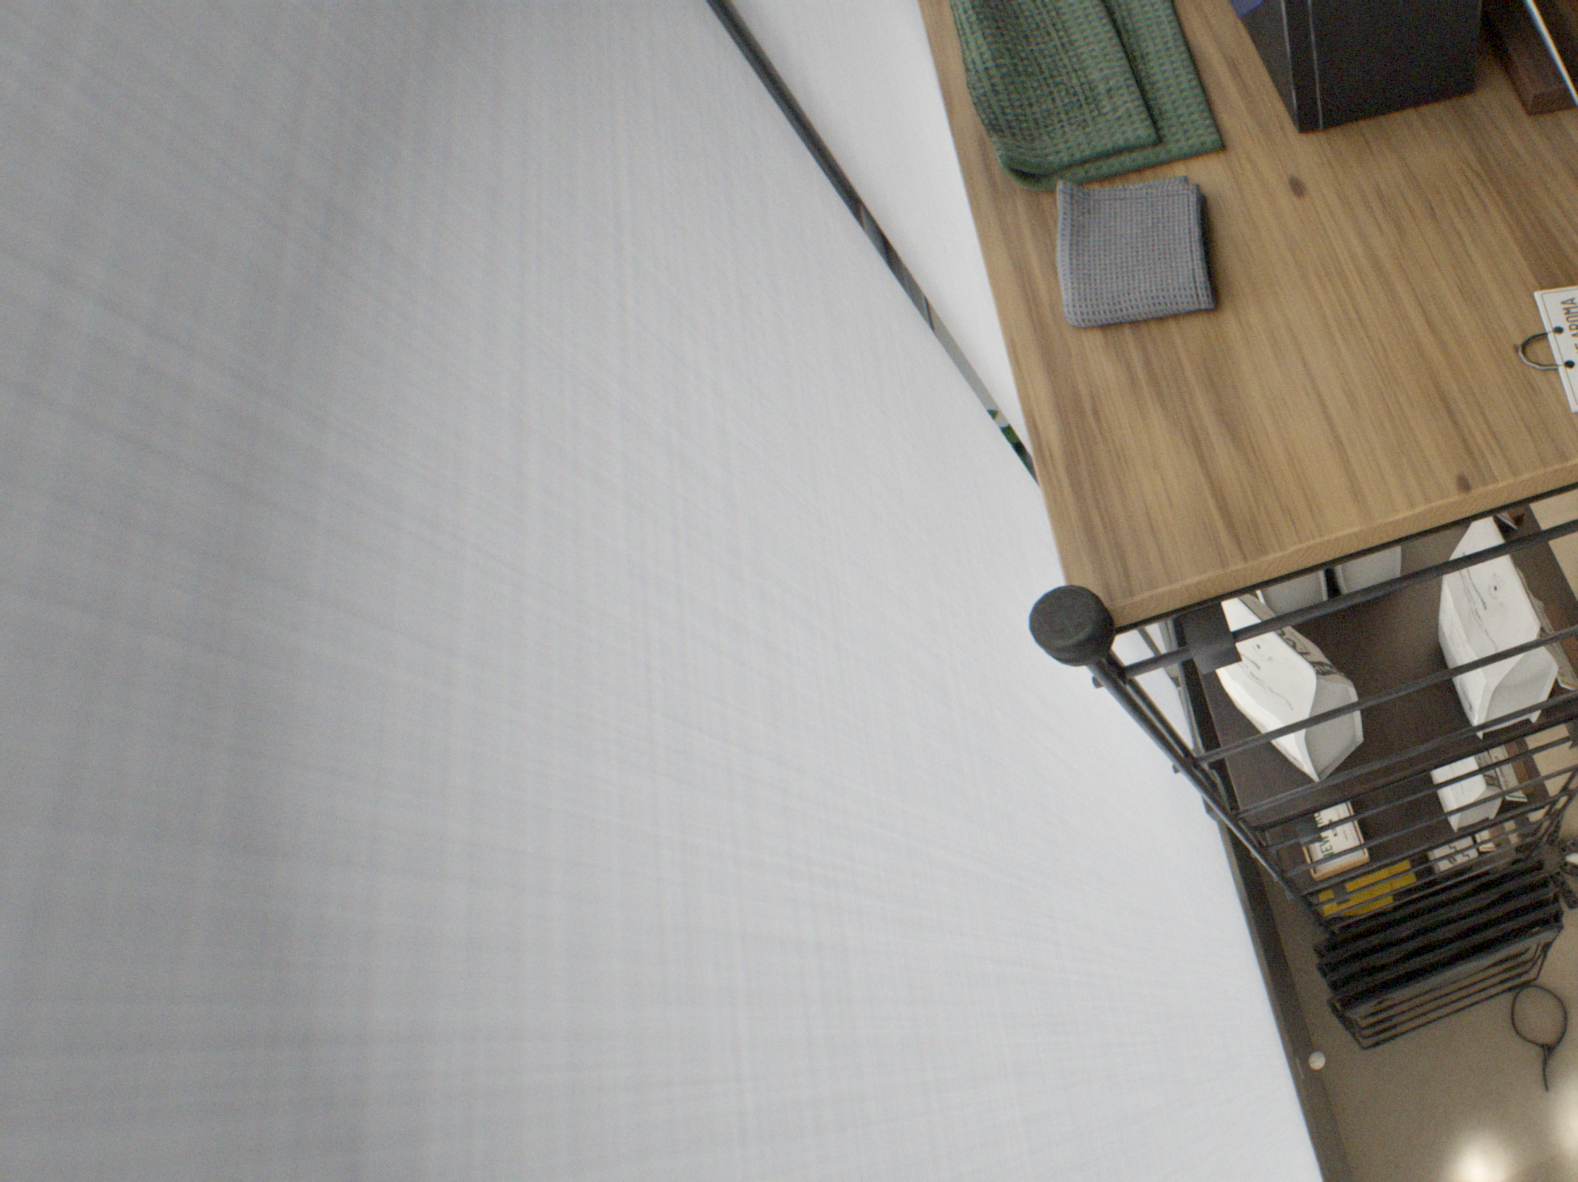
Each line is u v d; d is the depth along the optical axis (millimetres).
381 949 113
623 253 219
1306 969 1816
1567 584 783
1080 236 391
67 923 87
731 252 277
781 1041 179
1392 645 756
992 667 389
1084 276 383
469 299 164
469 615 142
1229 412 368
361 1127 105
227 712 105
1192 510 350
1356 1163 1683
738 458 239
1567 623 754
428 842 123
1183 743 460
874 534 312
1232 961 743
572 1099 131
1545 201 421
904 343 424
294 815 109
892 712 278
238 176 129
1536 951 1745
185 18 129
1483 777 896
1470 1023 1783
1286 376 376
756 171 318
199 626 106
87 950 87
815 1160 177
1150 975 473
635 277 220
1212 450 361
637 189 235
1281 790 705
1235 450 361
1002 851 329
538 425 171
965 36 444
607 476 185
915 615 324
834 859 220
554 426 175
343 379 134
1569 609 773
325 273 137
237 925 100
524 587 155
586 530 174
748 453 245
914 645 313
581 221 206
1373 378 377
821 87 433
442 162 169
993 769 348
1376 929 1481
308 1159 99
